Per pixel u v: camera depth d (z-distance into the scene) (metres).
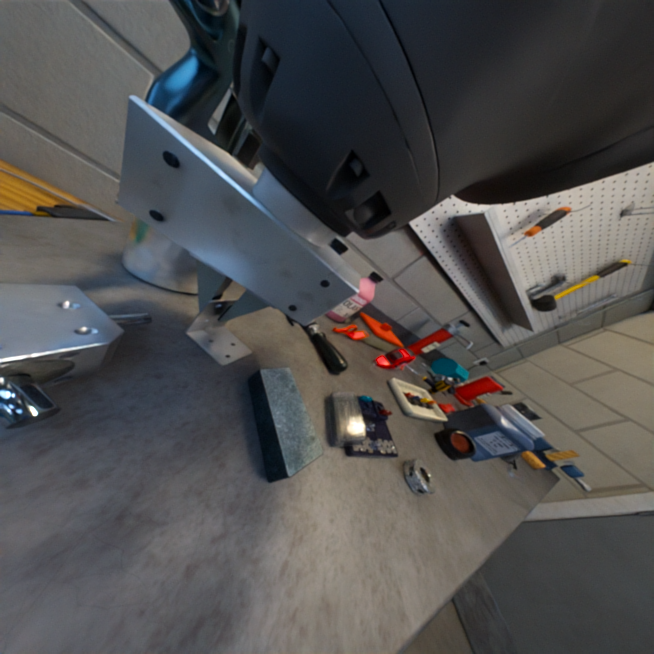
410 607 0.111
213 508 0.093
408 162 0.055
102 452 0.085
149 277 0.178
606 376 0.900
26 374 0.076
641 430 0.752
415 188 0.064
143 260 0.167
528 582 0.718
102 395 0.100
